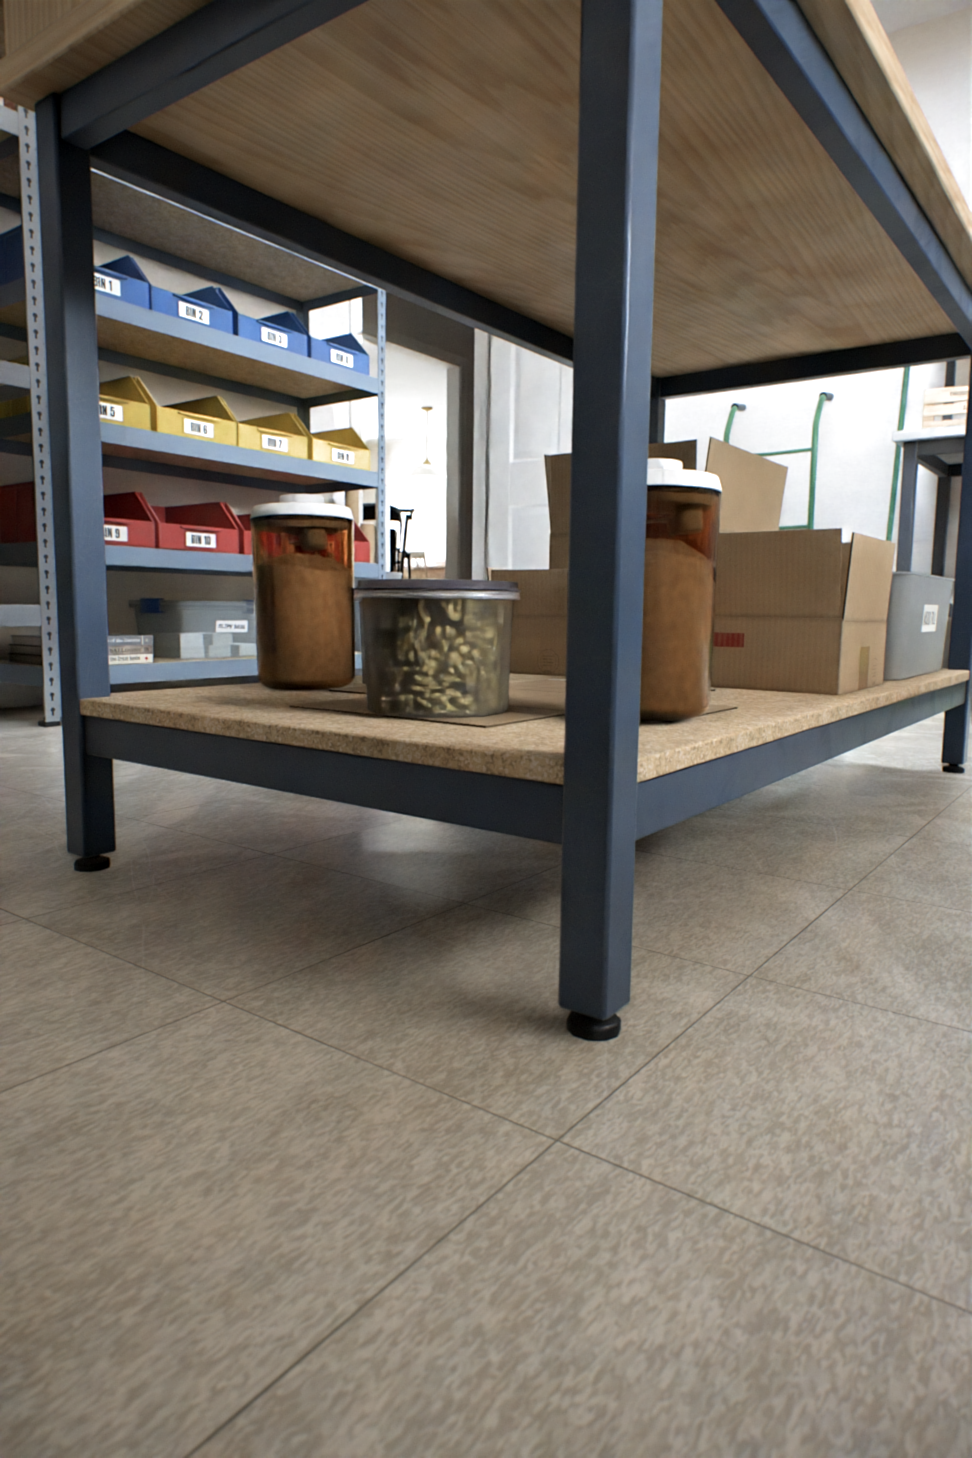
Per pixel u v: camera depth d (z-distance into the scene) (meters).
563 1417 0.348
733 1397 0.357
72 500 0.991
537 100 0.946
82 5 0.847
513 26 0.826
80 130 0.930
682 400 3.992
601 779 0.625
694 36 0.838
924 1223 0.461
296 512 1.092
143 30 0.839
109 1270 0.421
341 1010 0.696
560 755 0.664
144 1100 0.566
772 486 1.825
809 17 0.809
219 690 1.139
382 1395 0.356
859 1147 0.526
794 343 1.789
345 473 3.114
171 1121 0.543
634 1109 0.563
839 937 0.866
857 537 1.161
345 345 3.242
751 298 1.535
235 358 2.916
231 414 2.791
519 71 0.895
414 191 1.156
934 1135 0.539
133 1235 0.445
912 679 1.481
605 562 0.608
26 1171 0.494
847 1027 0.678
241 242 2.872
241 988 0.733
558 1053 0.633
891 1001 0.724
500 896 0.976
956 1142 0.532
